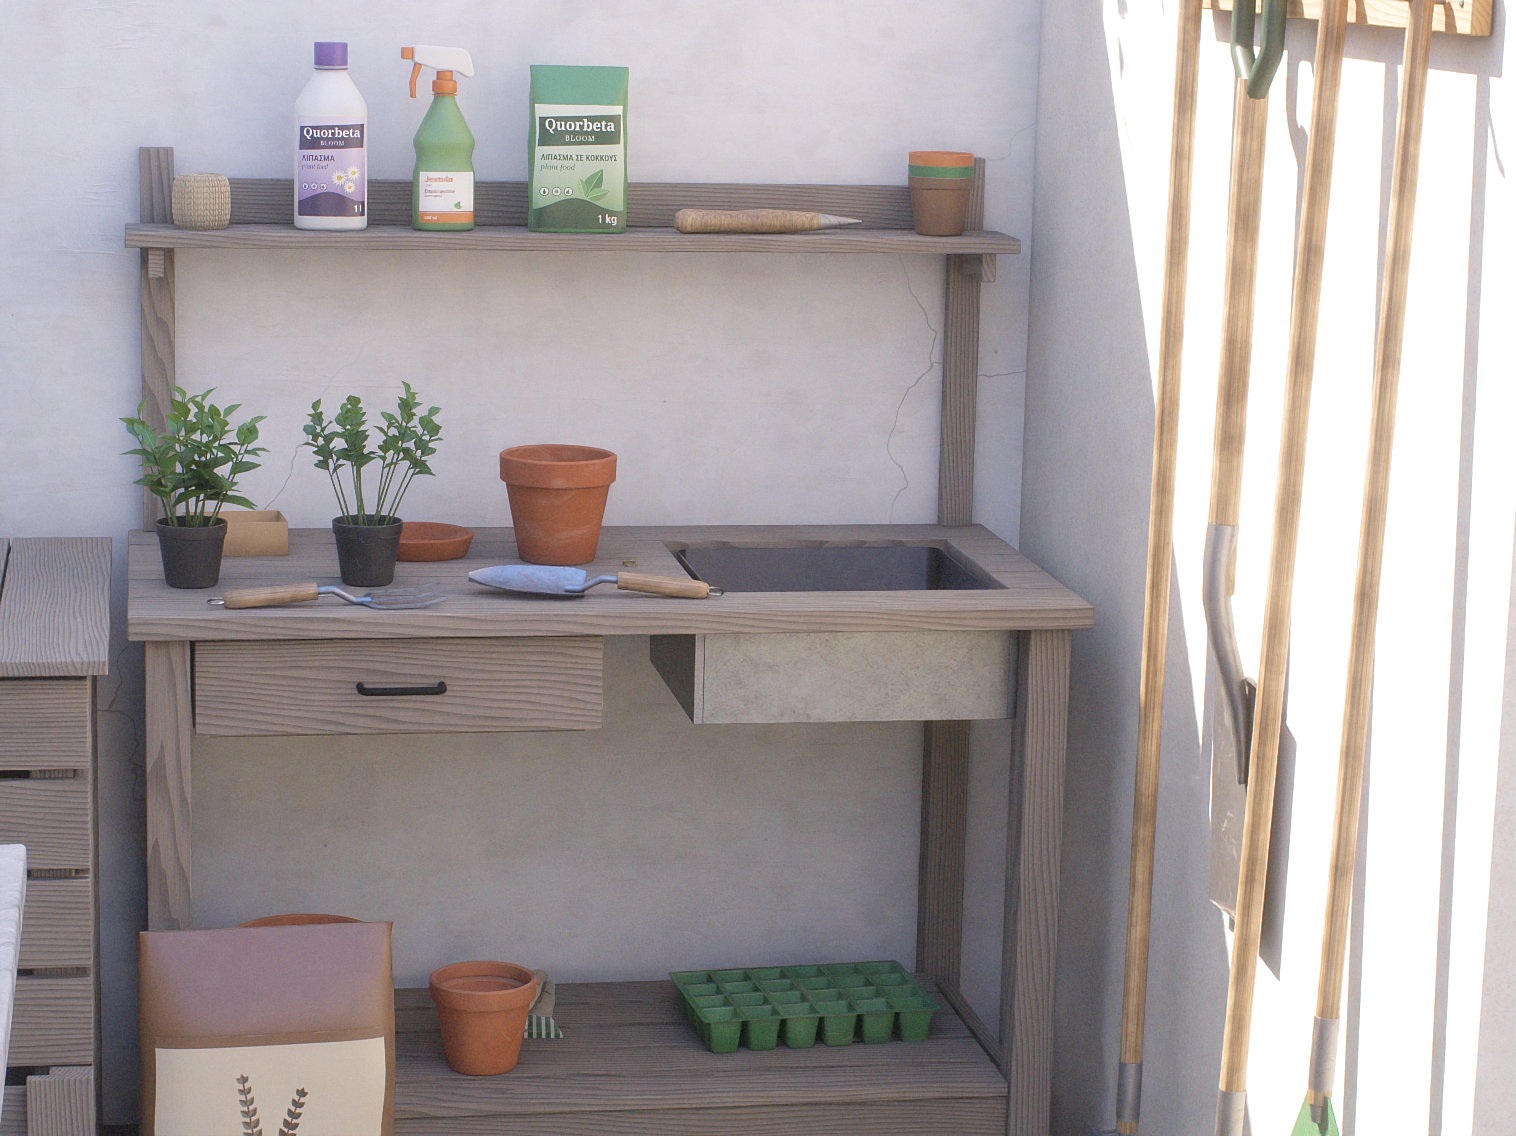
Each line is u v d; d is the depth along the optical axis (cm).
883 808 490.4
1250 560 384.5
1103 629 443.6
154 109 452.8
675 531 471.0
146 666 409.7
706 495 476.6
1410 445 335.6
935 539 470.9
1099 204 443.4
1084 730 453.1
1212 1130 400.2
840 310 474.8
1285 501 349.9
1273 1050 378.3
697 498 476.5
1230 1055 360.4
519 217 461.7
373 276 462.4
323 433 421.9
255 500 465.5
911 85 470.3
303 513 467.0
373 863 478.5
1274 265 375.3
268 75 454.6
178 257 457.2
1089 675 450.4
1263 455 379.7
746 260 471.0
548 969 486.2
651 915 487.3
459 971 445.7
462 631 412.8
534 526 442.6
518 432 470.1
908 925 494.6
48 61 449.2
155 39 451.1
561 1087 435.5
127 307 457.3
